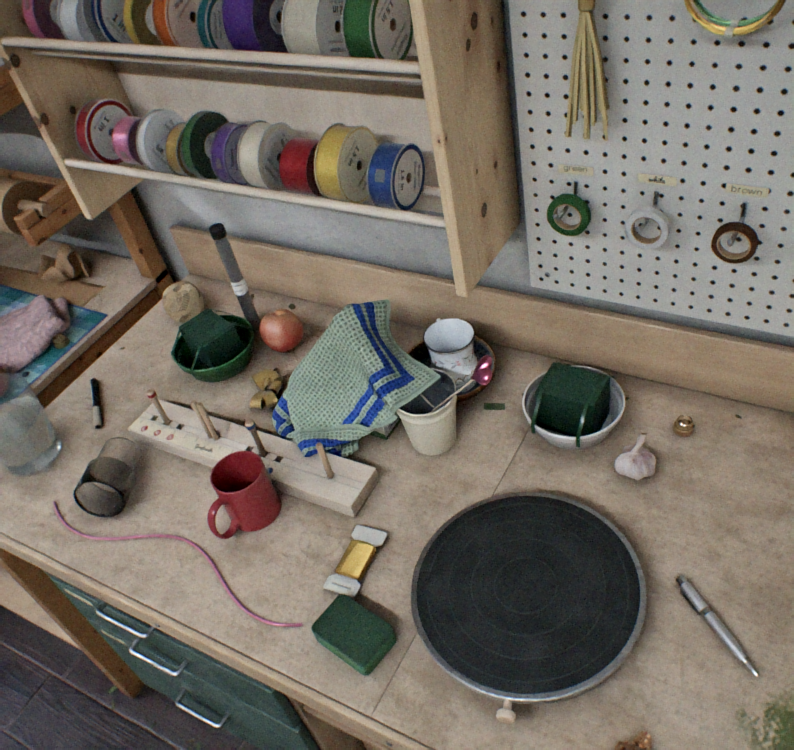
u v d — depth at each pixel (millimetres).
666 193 1035
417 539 1149
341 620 1040
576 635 962
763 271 1044
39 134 1703
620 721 922
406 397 1197
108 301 1720
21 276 1855
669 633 987
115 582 1184
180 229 1651
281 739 1562
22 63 1266
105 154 1379
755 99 900
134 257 1732
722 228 981
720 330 1188
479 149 1033
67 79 1341
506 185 1137
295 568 1148
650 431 1219
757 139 930
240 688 1425
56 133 1346
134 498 1298
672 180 1017
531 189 1134
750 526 1074
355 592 1091
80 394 1511
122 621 1527
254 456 1196
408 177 1130
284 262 1549
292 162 1168
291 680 1026
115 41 1162
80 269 1820
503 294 1324
